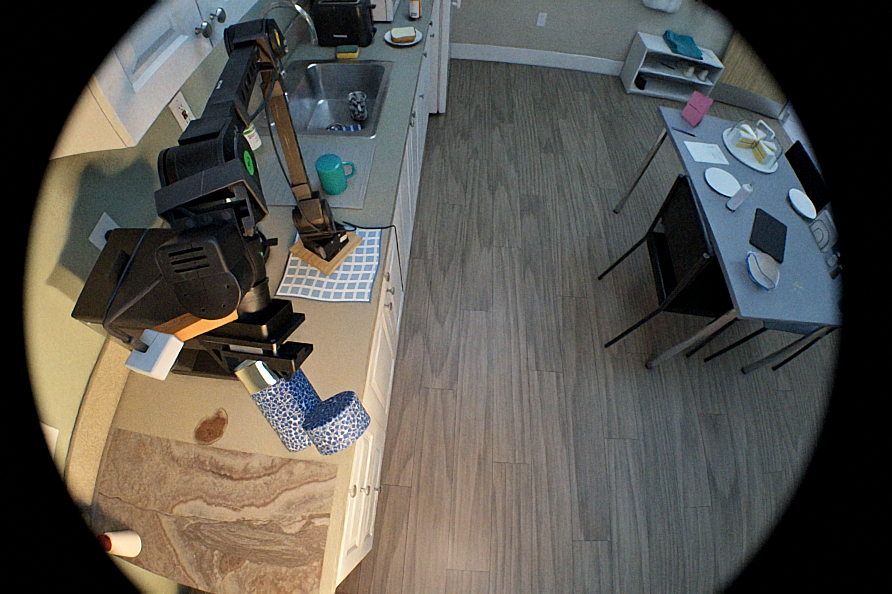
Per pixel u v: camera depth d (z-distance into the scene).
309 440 0.427
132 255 0.602
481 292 2.010
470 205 2.314
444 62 2.346
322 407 0.417
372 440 1.193
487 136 2.644
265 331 0.359
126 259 0.589
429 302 1.975
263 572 0.647
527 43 3.016
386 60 1.500
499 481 1.558
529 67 3.149
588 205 2.336
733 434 1.644
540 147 2.599
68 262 0.651
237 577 0.639
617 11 2.655
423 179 2.417
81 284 0.692
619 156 2.584
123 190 0.787
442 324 1.913
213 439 0.768
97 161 0.693
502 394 1.742
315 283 0.963
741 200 1.296
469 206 2.309
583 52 3.022
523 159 2.531
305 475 0.739
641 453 1.612
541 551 1.423
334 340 0.888
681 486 1.536
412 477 1.562
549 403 1.724
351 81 1.559
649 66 2.837
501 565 1.399
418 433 1.651
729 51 2.595
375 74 1.527
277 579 0.642
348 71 1.520
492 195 2.358
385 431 1.532
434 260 2.107
